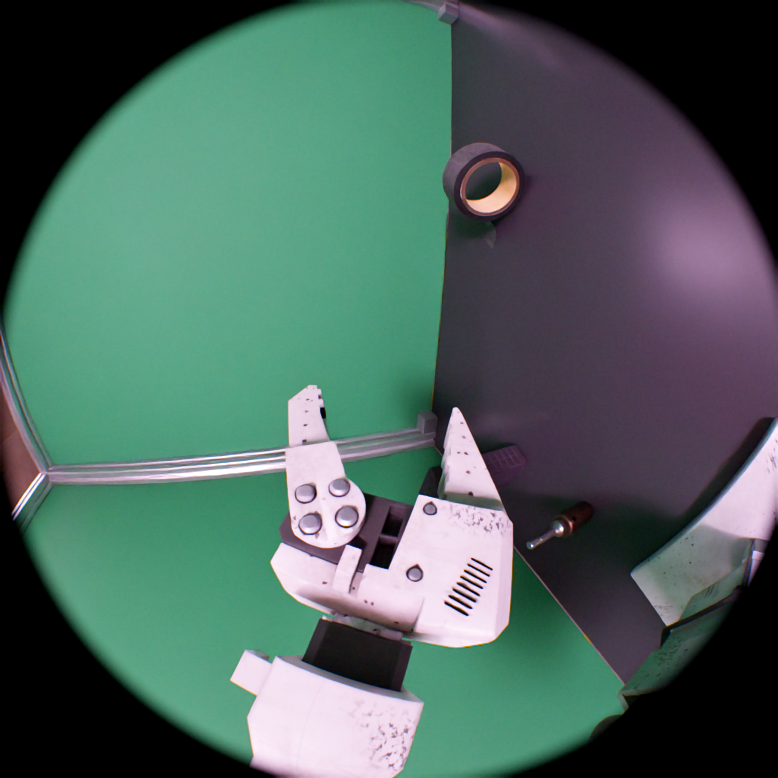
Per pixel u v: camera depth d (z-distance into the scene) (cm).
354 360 39.0
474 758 7.1
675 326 11.0
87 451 26.7
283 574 5.8
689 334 10.1
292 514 6.5
